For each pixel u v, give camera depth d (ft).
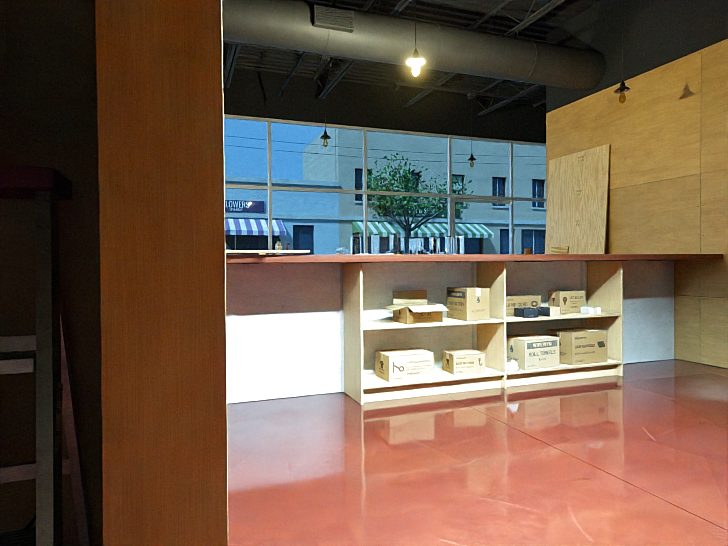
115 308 2.248
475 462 8.558
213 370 2.396
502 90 30.813
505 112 32.866
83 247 4.438
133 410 2.277
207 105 2.377
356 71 27.532
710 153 16.289
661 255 15.037
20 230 4.275
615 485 7.658
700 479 7.864
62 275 4.384
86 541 4.040
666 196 17.731
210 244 2.386
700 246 16.626
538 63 19.104
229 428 10.447
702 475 8.010
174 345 2.335
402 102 30.310
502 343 13.577
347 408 11.803
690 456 8.785
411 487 7.624
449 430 10.197
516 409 11.620
